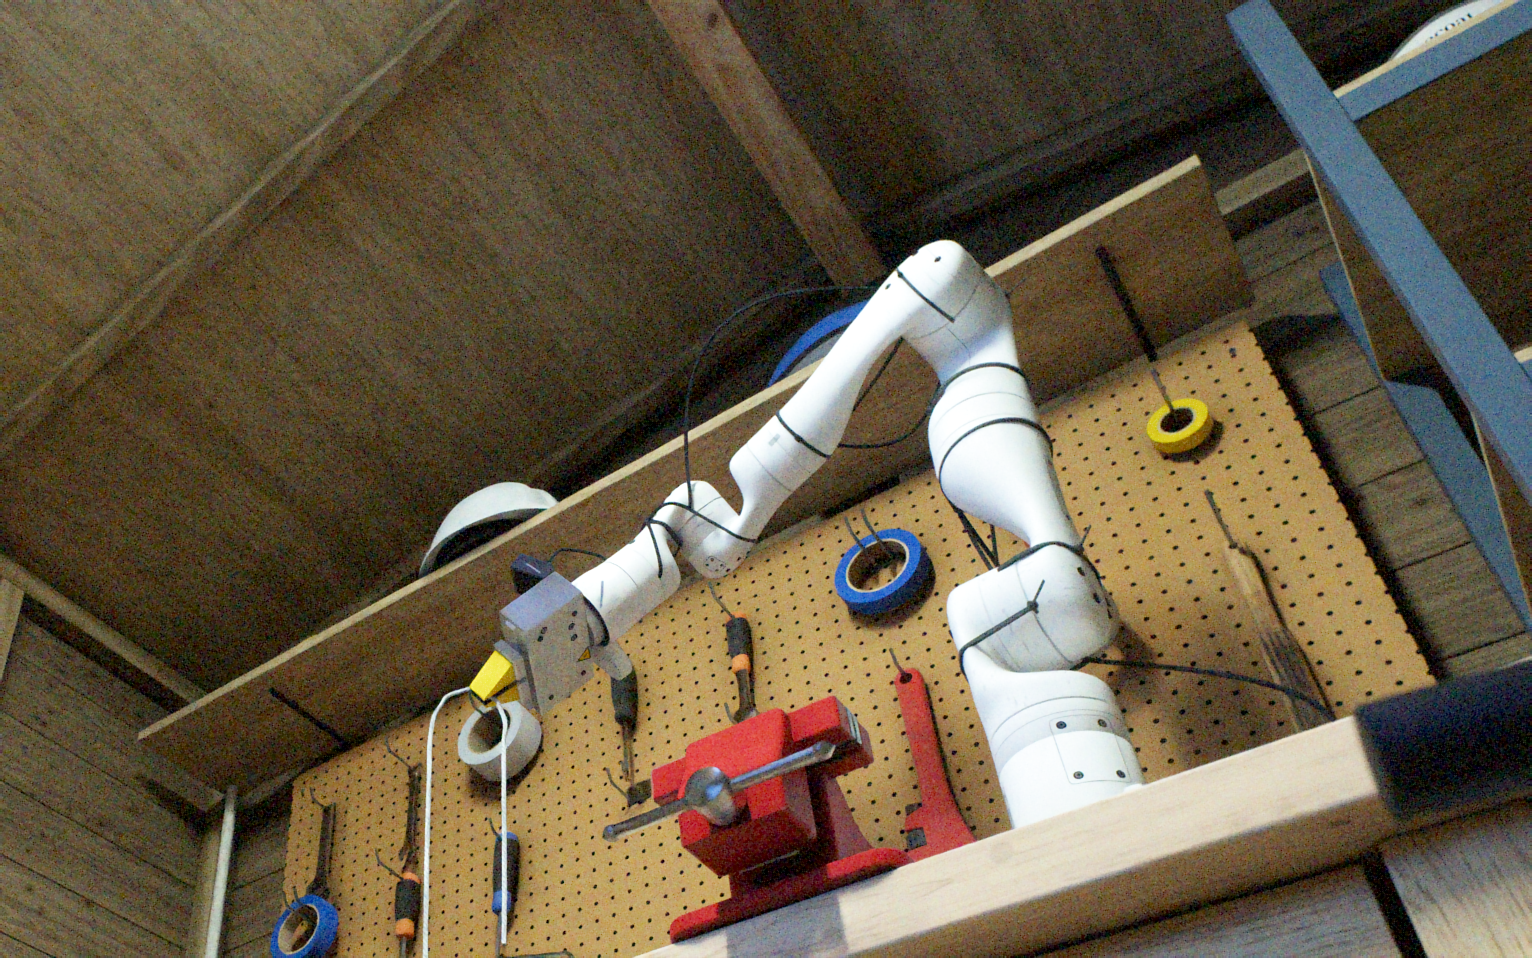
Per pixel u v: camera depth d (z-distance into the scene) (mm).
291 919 2122
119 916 2291
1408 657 1344
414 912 2002
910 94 1971
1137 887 795
